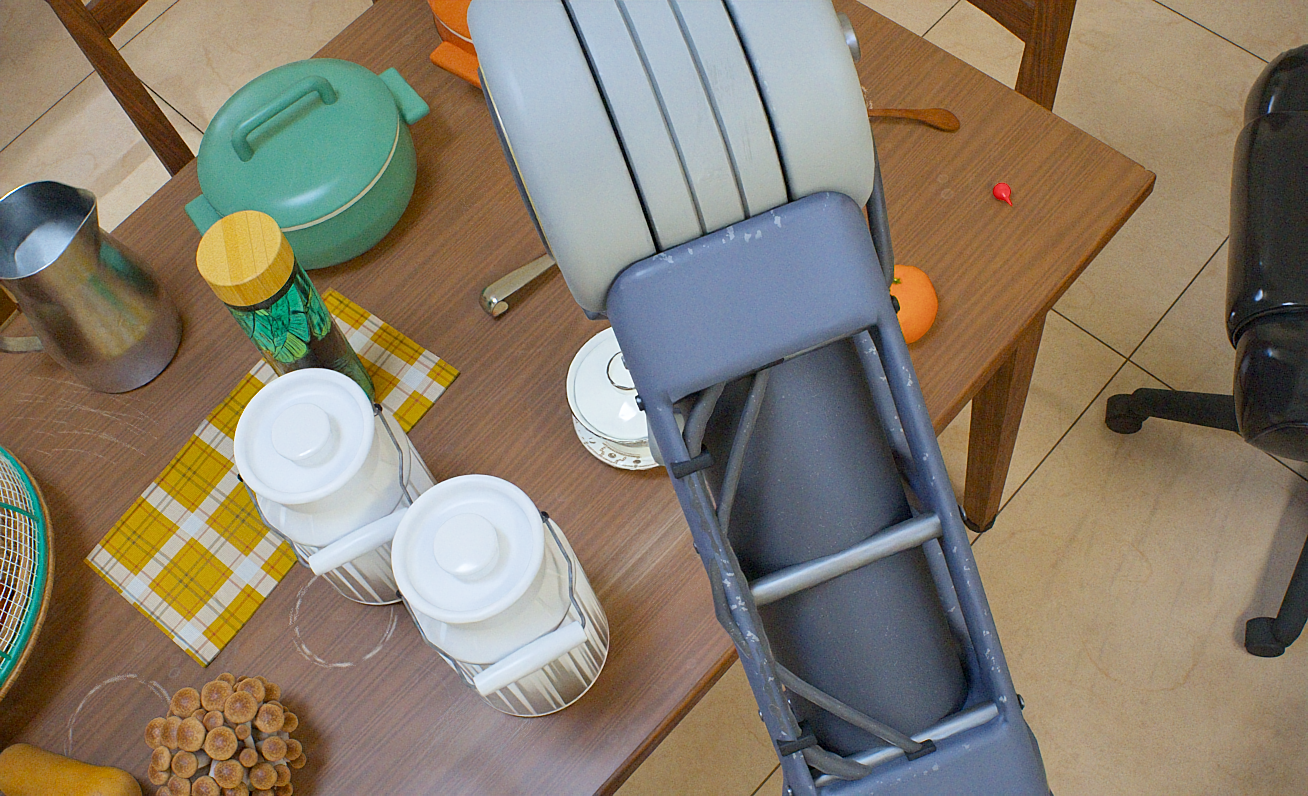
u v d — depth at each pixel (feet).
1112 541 5.954
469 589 2.931
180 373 4.076
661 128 1.152
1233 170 4.864
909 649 1.376
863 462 1.331
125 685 3.629
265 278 3.232
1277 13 7.152
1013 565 5.976
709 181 1.179
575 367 3.629
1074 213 3.863
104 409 4.059
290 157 3.901
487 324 3.987
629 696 3.413
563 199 1.162
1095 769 5.517
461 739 3.425
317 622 3.632
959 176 3.979
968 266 3.835
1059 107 7.067
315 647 3.600
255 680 3.302
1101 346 6.397
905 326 3.632
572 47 1.150
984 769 1.373
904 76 4.179
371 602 3.593
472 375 3.914
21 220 3.762
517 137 1.153
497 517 3.000
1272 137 4.706
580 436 3.677
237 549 3.761
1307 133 4.645
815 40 1.145
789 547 1.339
